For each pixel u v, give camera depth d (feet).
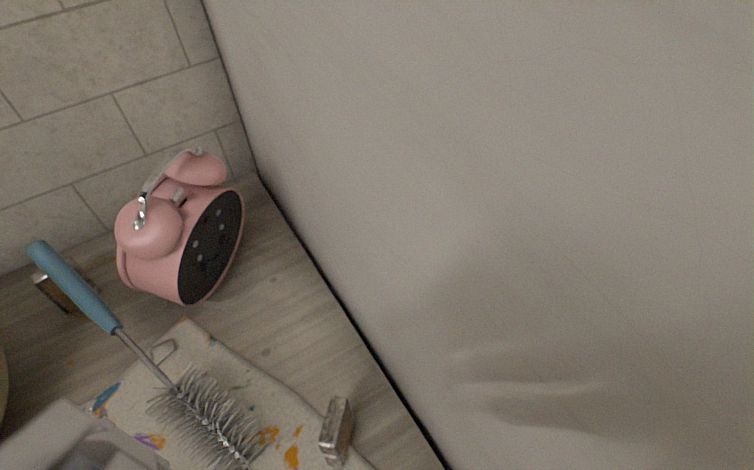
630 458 0.471
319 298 1.528
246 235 1.715
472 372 0.762
